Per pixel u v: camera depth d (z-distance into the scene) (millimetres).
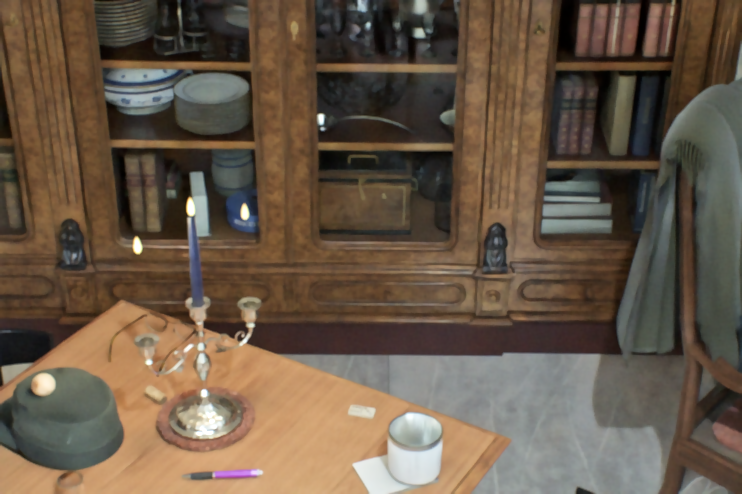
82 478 2349
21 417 2418
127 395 2595
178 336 2764
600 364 3980
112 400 2438
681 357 4014
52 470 2410
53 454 2401
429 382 3897
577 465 3592
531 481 3535
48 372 2495
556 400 3830
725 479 2992
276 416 2541
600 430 3718
